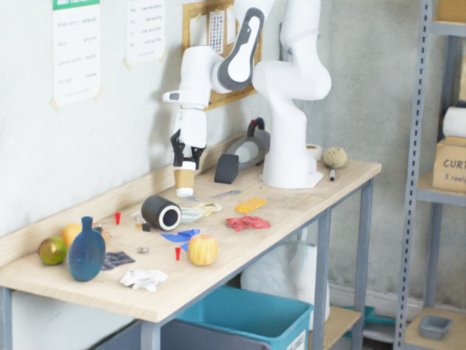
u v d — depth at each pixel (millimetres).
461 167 3796
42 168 2671
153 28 3053
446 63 4102
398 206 4368
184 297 2422
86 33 2753
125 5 2905
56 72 2660
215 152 3499
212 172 3435
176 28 3178
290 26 3211
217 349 3094
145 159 3127
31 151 2619
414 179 3845
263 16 3048
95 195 2911
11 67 2500
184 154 3343
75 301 2414
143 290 2431
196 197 3158
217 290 3441
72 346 2922
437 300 4385
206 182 3319
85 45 2756
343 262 4540
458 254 4298
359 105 4344
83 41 2746
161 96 3157
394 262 4433
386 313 4494
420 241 4359
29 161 2617
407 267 3936
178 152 3007
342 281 4563
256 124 3517
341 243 4524
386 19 4210
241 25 3029
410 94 4235
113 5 2851
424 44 3715
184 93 3019
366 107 4332
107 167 2945
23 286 2474
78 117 2781
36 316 2745
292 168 3276
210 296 3457
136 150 3073
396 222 4388
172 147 3265
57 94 2677
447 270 4335
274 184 3289
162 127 3190
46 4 2585
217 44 3411
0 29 2444
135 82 3012
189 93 3018
